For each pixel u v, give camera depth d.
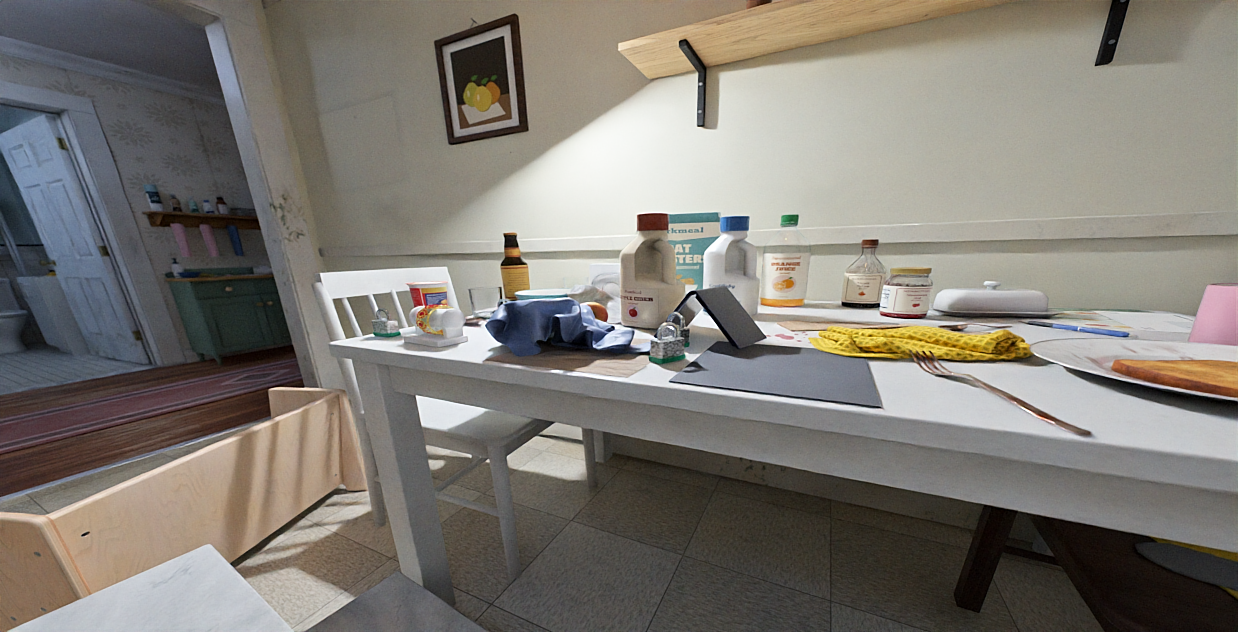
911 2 0.774
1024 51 0.792
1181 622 0.395
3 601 0.673
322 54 1.591
